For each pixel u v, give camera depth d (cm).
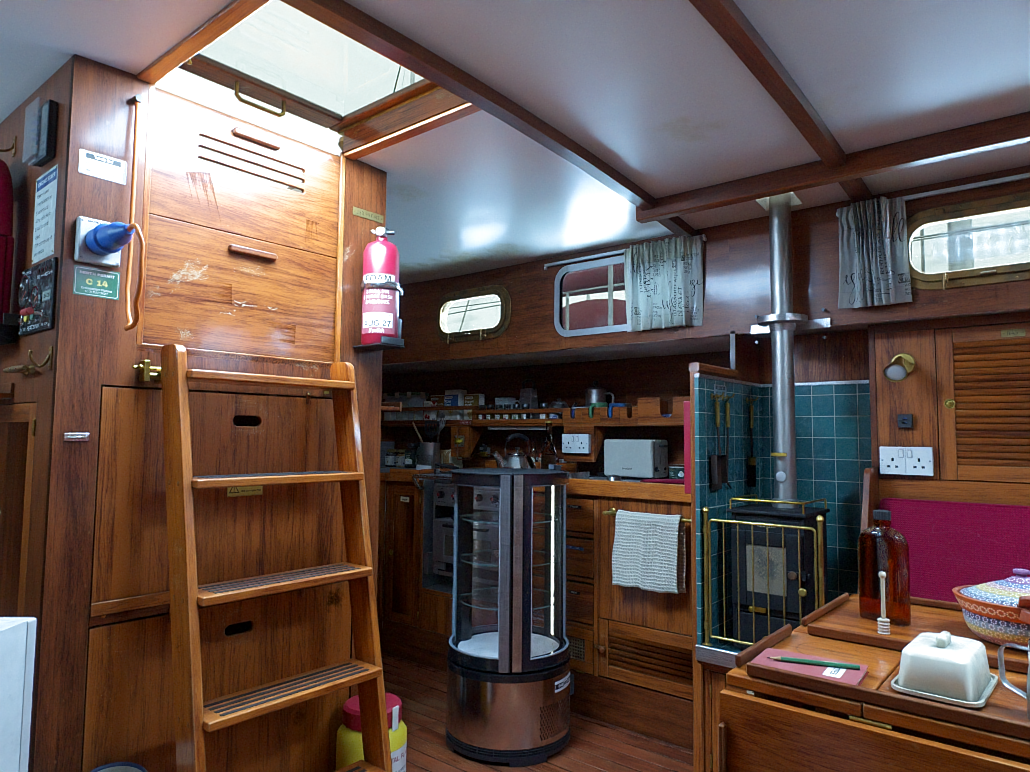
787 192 210.3
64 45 153.4
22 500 162.3
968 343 212.0
